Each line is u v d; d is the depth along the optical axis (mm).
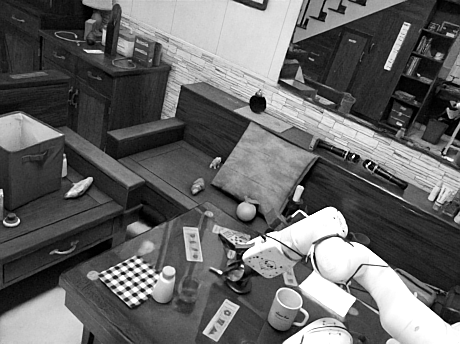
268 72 2435
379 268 881
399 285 819
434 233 1889
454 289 1744
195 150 2590
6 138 1858
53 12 2929
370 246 2090
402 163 2113
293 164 2070
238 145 2214
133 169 2217
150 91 2827
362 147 2215
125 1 2968
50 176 1816
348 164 2126
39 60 3019
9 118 1829
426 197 2013
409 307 752
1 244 1538
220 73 2637
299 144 2196
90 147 2064
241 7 2431
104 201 1915
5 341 1634
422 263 1956
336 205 2144
